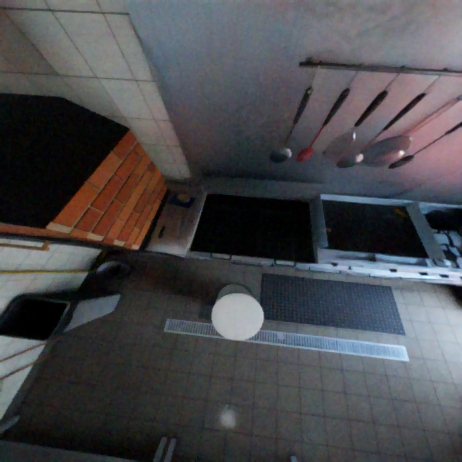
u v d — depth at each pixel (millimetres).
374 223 1036
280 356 1370
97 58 488
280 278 1686
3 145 445
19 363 1157
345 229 1011
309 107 558
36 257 1151
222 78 500
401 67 415
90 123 594
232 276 1694
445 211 1096
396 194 1024
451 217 1033
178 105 600
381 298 1605
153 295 1591
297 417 1194
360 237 985
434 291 1649
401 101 512
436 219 1054
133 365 1327
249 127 660
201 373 1308
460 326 1499
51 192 468
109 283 1641
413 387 1285
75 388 1254
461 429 1176
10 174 434
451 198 1005
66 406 1205
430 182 878
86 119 591
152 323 1475
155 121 685
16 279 1062
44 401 1216
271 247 960
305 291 1631
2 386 1083
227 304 971
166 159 927
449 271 929
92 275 1652
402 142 655
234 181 984
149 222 954
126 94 585
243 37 408
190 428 1159
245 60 452
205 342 1410
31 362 1232
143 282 1651
